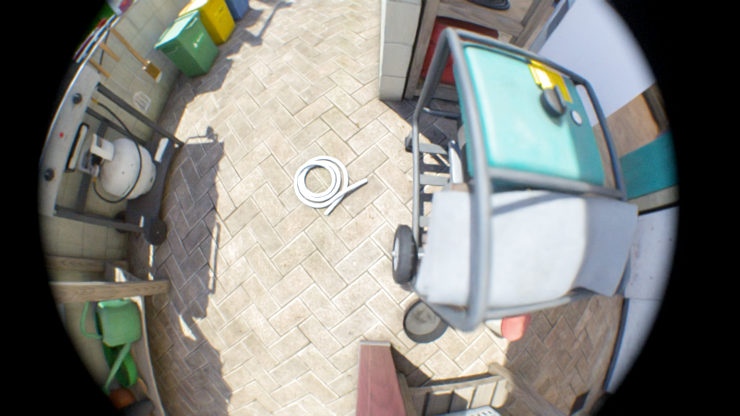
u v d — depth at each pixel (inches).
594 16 10.43
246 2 50.35
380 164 37.95
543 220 13.49
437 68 21.76
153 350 29.44
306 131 39.70
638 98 45.09
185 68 41.27
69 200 18.16
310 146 38.98
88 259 21.88
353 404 28.07
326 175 37.56
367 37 45.76
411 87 37.03
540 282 13.09
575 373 24.68
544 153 13.50
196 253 34.97
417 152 32.63
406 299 32.64
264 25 49.65
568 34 16.22
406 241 26.56
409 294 32.93
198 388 27.90
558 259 12.68
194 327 31.56
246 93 42.93
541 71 15.67
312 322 32.04
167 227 36.29
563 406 22.24
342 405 28.04
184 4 36.47
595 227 12.52
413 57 29.97
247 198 37.30
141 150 30.68
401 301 32.71
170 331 31.00
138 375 20.70
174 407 25.48
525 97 14.76
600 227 12.29
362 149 38.50
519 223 14.54
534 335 29.20
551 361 27.01
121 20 19.04
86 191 21.84
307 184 37.32
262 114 41.14
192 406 26.29
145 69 23.78
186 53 36.01
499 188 21.24
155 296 32.84
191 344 30.55
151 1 24.52
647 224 21.52
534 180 11.78
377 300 32.67
